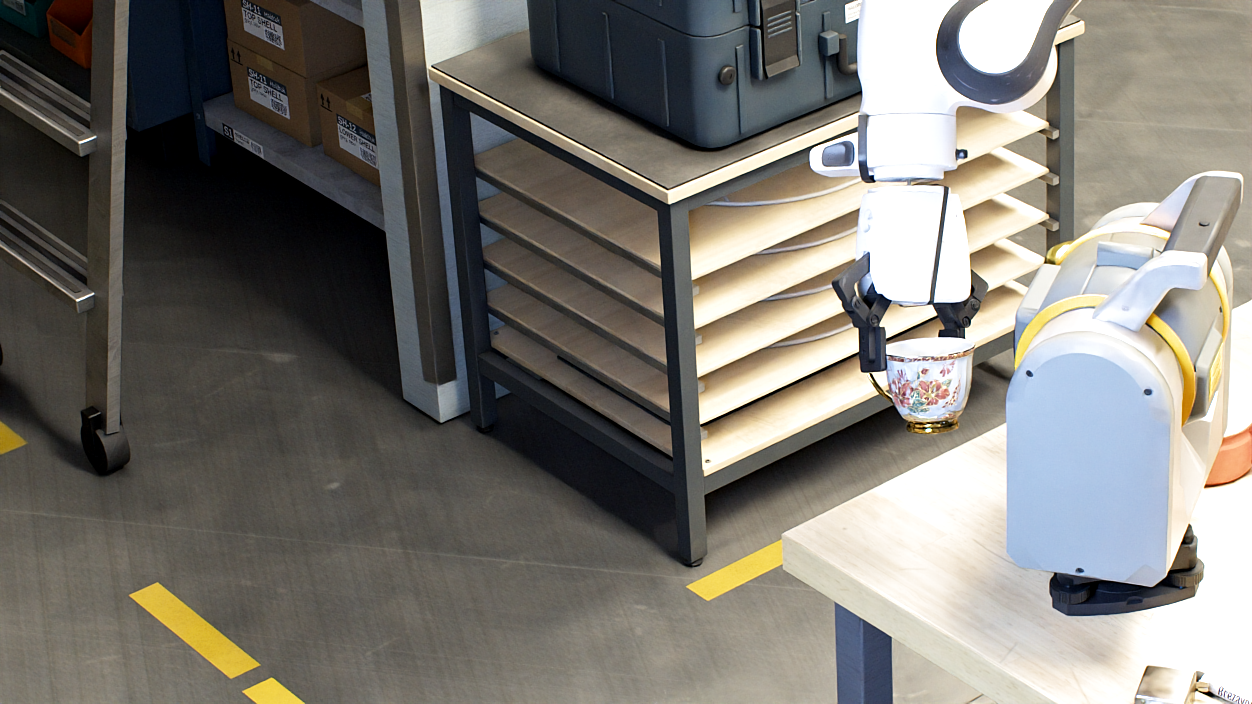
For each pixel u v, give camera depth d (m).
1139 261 2.845
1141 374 2.761
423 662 4.473
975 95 2.895
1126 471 2.808
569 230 4.742
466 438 4.971
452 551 4.706
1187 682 2.829
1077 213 5.478
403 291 4.949
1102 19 6.137
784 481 4.816
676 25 4.329
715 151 4.407
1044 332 2.820
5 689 4.468
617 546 4.693
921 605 3.008
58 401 5.136
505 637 4.513
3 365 5.245
